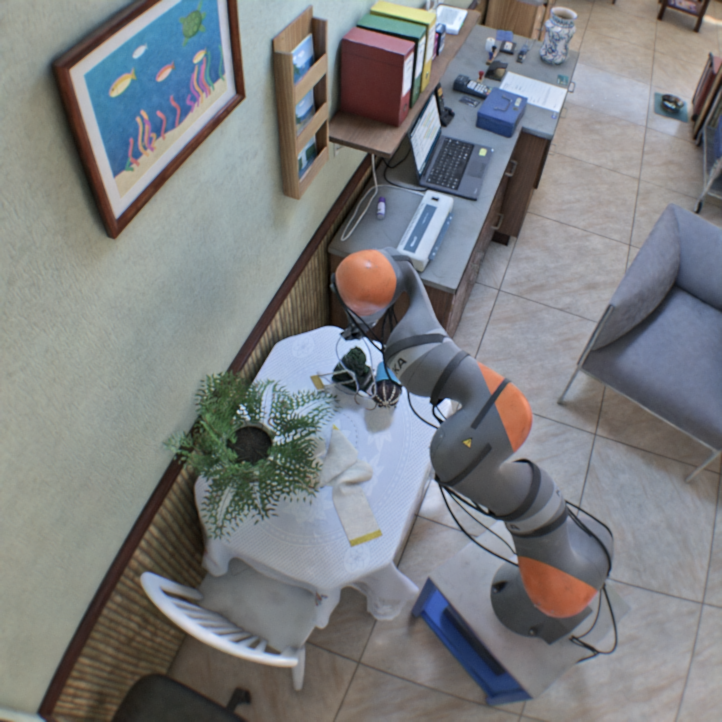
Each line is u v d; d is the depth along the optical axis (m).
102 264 1.014
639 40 4.939
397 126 1.826
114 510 1.276
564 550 1.212
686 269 2.475
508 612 1.504
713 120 3.911
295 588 1.716
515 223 3.132
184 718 1.287
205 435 1.534
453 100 2.771
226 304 1.562
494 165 2.500
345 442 1.721
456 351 1.231
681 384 2.242
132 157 0.977
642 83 4.476
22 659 0.969
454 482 1.154
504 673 1.746
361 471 1.667
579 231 3.384
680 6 5.192
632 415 2.672
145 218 1.101
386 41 1.675
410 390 1.238
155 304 1.227
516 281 3.117
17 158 0.746
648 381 2.283
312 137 1.723
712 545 2.289
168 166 1.081
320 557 1.521
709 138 3.829
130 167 0.981
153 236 1.145
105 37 0.795
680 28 5.215
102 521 1.233
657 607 2.122
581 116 4.099
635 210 3.538
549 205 3.497
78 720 1.224
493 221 2.894
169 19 0.936
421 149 2.349
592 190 3.615
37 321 0.885
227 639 1.353
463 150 2.515
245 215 1.508
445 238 2.218
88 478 1.141
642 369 2.294
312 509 1.603
